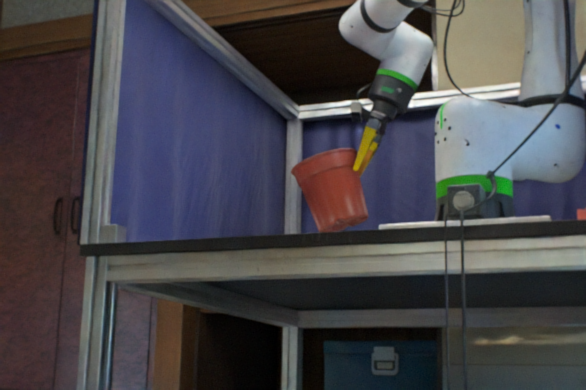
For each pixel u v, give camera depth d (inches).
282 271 59.00
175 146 80.81
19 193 128.16
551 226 52.62
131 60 74.44
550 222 52.70
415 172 102.85
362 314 98.31
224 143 92.13
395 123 104.64
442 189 59.90
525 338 96.59
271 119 104.92
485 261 54.03
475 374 97.78
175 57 81.96
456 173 59.06
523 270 54.27
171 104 80.59
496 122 59.61
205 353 117.05
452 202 56.95
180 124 82.52
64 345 119.29
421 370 108.73
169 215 78.71
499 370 96.89
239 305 87.09
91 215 65.85
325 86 146.49
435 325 94.98
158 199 77.77
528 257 53.11
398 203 102.36
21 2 136.24
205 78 88.03
